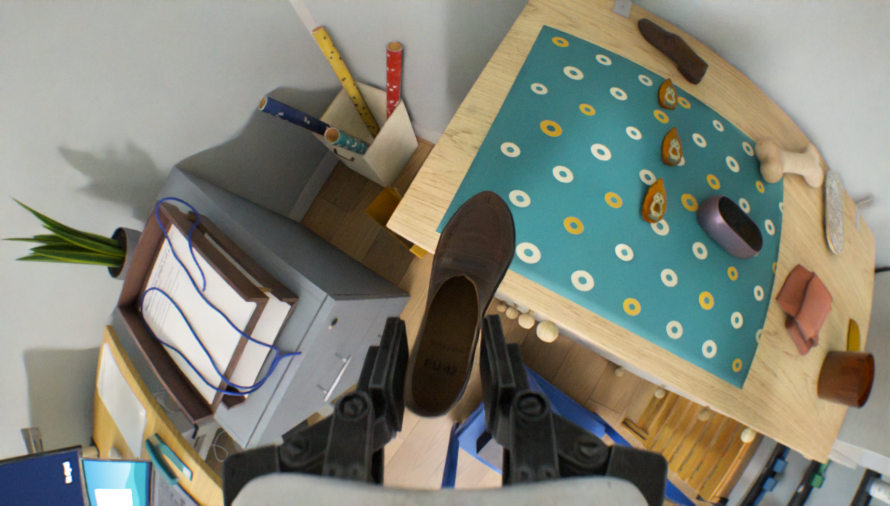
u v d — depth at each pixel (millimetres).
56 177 346
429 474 989
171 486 404
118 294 610
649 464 53
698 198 236
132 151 523
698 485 366
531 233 263
